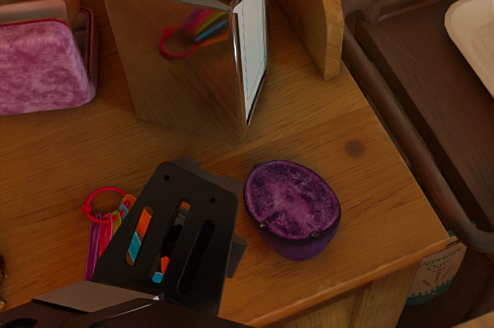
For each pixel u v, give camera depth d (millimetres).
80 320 231
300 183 669
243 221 687
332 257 666
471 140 916
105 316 234
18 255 680
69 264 674
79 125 747
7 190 715
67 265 673
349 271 658
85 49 754
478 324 598
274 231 638
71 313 287
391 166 708
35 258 678
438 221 678
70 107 718
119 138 738
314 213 647
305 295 650
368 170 707
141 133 739
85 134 742
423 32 1003
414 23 1011
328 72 751
